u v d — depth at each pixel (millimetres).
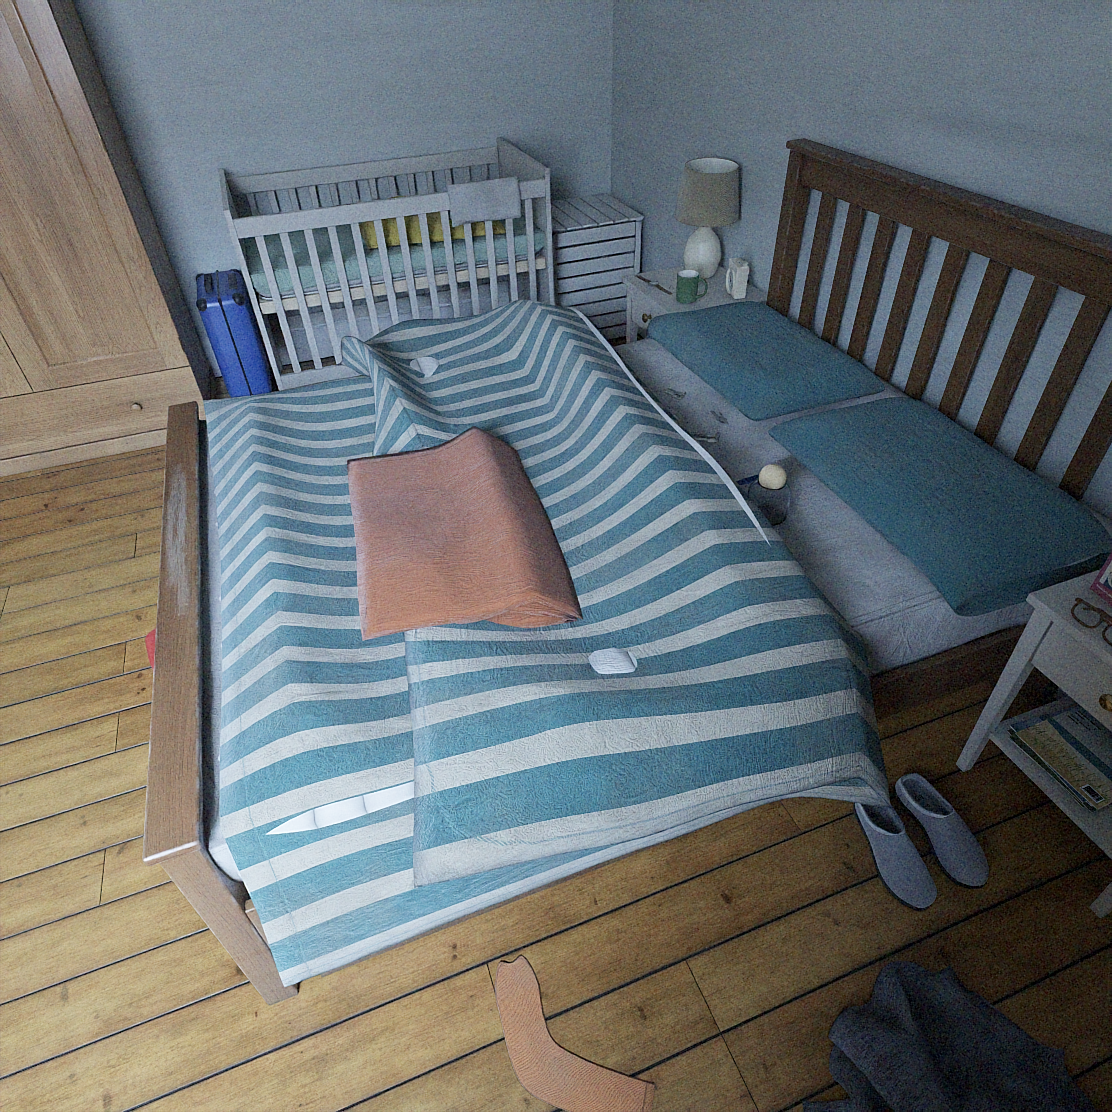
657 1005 1474
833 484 1762
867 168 2046
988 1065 1375
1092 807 1584
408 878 1213
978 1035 1413
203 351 3531
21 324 2735
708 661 1265
